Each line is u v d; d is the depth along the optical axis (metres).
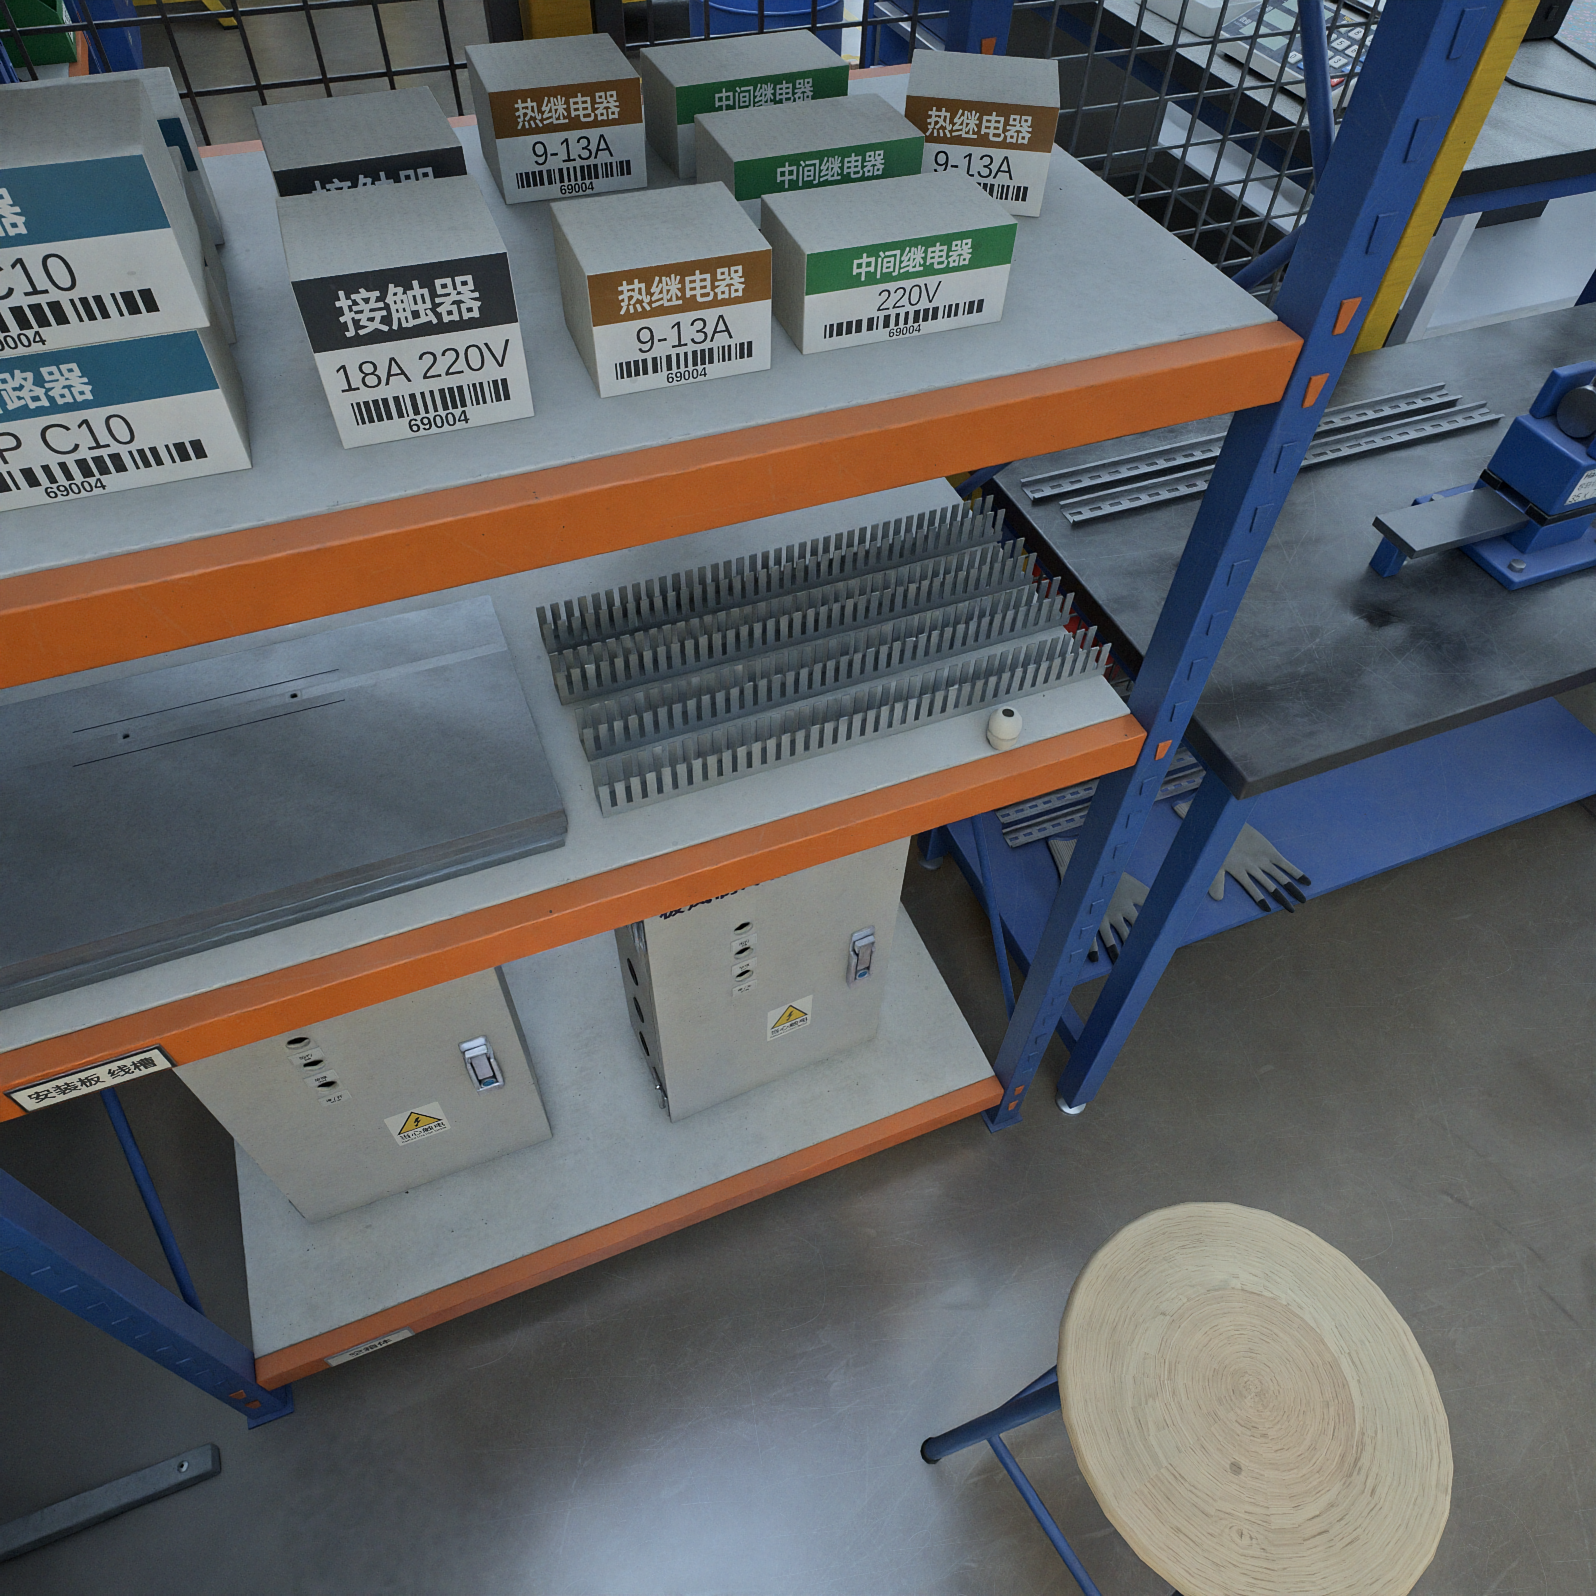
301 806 0.840
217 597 0.541
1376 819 1.784
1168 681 0.923
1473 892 1.903
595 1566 1.273
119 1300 1.007
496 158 0.756
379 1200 1.406
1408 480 1.283
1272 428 0.740
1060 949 1.247
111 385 0.522
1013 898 1.668
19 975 0.759
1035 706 0.984
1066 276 0.731
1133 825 1.079
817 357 0.659
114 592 0.519
